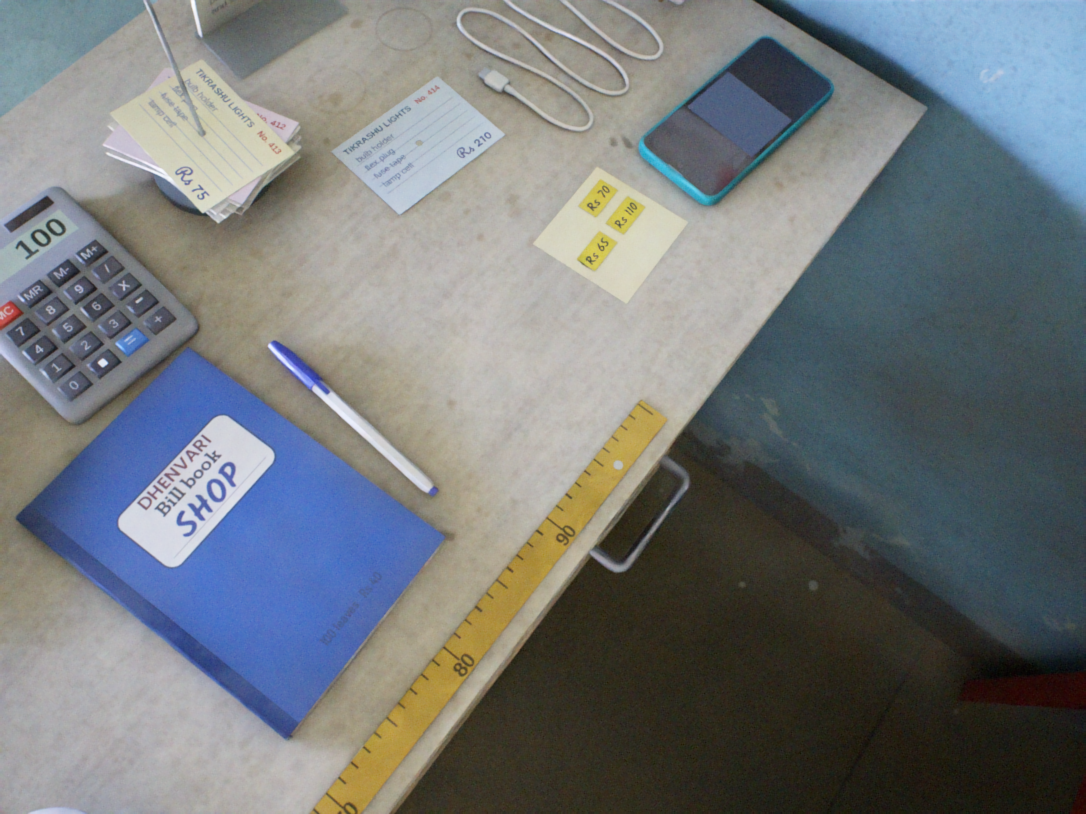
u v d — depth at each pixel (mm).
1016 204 766
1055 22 635
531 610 550
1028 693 1263
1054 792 1398
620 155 685
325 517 553
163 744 506
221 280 619
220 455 563
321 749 512
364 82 692
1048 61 659
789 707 1416
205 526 545
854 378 1093
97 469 554
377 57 703
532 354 616
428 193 659
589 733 1379
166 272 618
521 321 625
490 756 1355
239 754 507
